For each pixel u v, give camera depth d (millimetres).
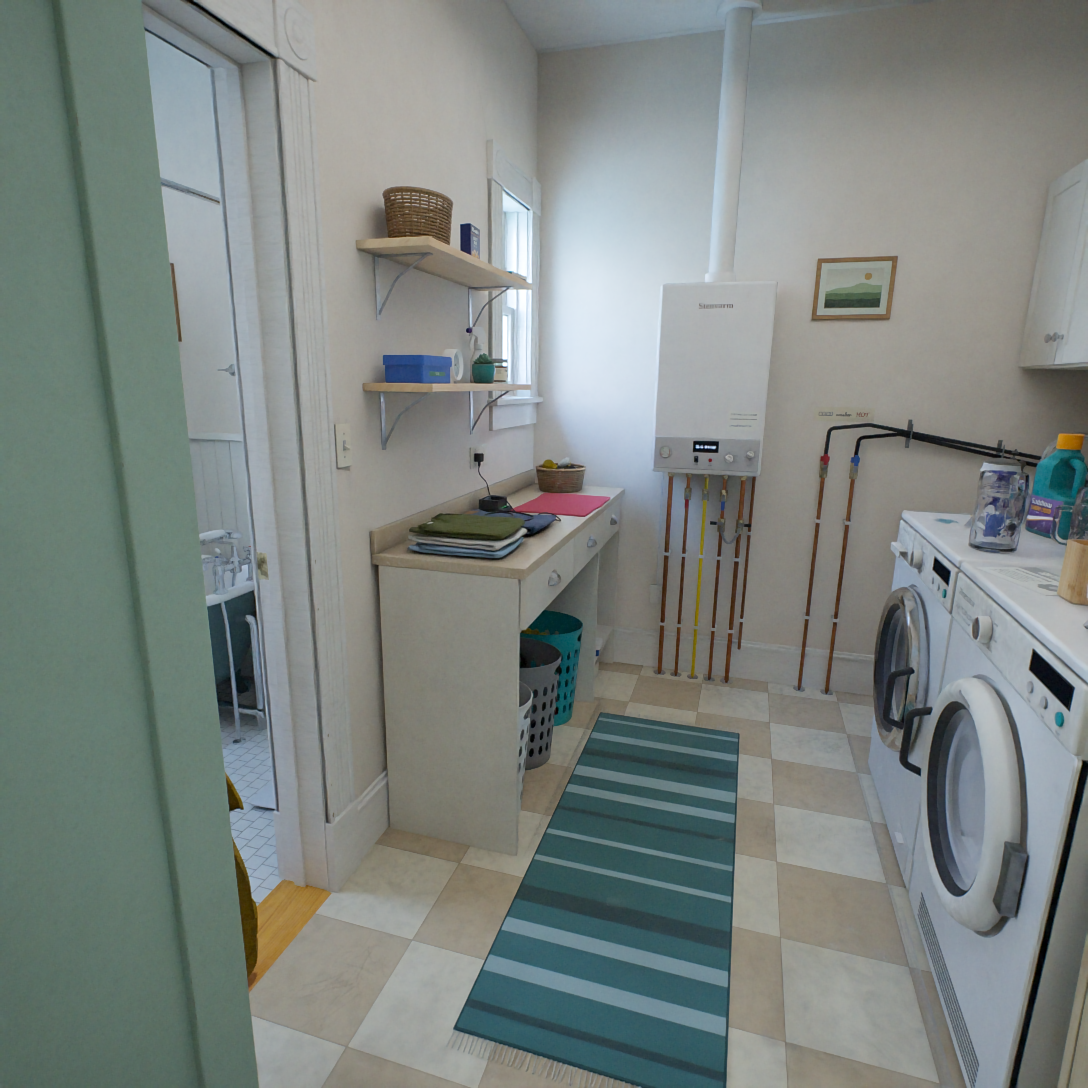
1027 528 1985
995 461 2043
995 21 2481
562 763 2540
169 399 484
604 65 2891
